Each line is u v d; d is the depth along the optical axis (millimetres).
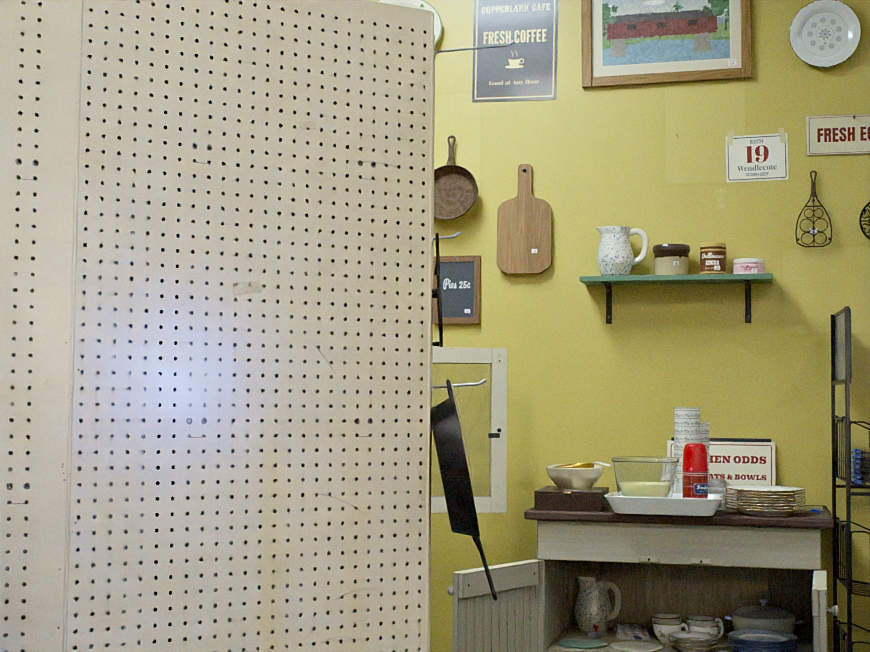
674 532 3897
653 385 4472
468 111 4687
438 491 4252
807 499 4328
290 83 2312
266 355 2267
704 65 4485
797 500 3923
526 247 4578
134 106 2178
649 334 4485
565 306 4561
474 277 4634
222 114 2250
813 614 3418
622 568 4426
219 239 2237
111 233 2150
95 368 2127
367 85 2384
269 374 2268
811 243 4350
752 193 4429
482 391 4615
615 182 4544
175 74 2214
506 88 4656
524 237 4583
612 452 4492
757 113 4441
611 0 4577
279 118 2299
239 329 2246
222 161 2246
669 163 4503
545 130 4615
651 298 4491
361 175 2369
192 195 2218
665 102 4519
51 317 2103
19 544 2069
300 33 2326
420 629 2382
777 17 4444
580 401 4529
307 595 2282
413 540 2384
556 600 4241
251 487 2243
